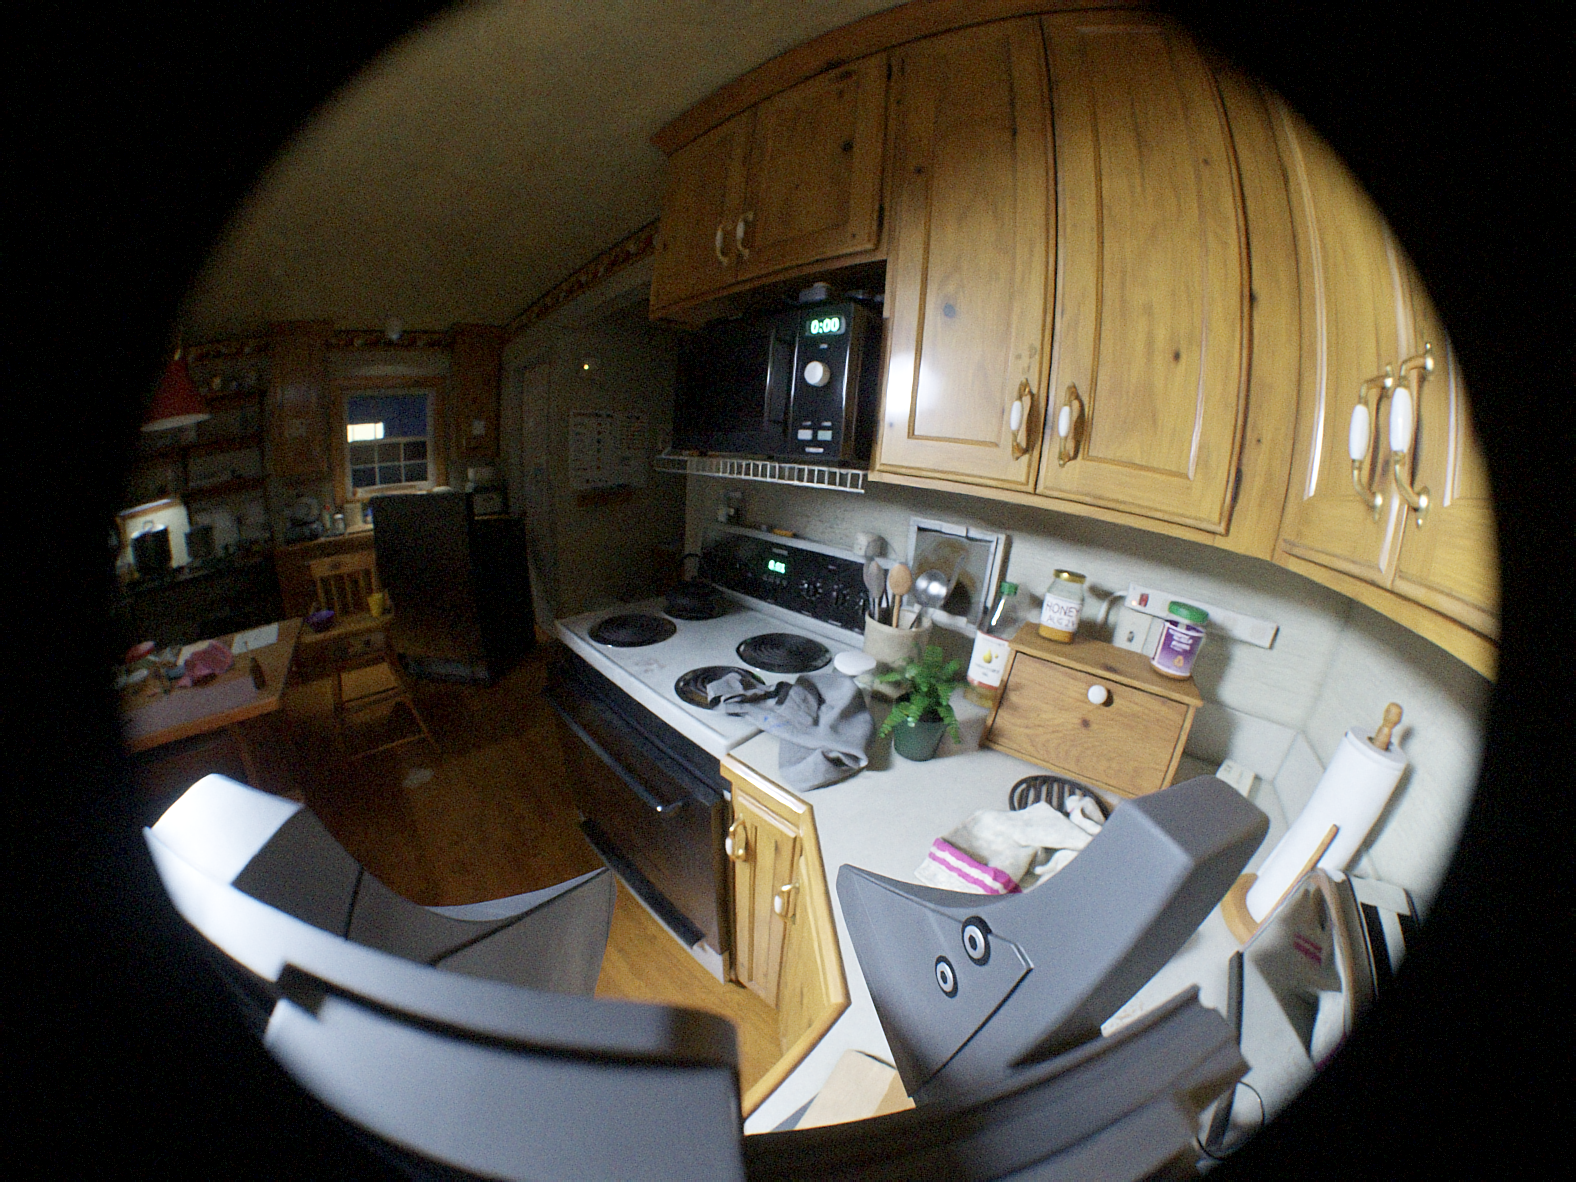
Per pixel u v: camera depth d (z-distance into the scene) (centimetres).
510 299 221.7
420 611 217.5
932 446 70.3
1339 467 24.4
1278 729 61.1
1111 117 36.4
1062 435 54.5
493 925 5.1
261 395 162.0
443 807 144.2
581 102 70.8
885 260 69.1
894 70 53.5
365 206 84.0
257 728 95.8
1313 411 28.6
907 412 71.6
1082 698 70.5
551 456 241.4
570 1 34.7
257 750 90.2
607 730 97.4
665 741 88.8
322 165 51.1
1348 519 21.8
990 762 74.8
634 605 136.6
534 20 37.1
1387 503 16.0
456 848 127.7
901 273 65.6
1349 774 26.8
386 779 147.8
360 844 112.4
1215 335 39.7
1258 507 42.6
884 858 53.7
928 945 7.0
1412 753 24.8
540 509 287.2
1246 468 42.7
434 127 61.4
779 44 57.1
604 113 77.5
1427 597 11.4
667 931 112.5
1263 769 63.5
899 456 74.4
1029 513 91.6
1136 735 63.9
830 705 84.2
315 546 195.5
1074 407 54.9
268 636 107.8
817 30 52.2
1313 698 56.7
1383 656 36.9
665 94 73.3
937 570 98.5
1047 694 74.2
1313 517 28.8
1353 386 20.5
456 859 123.2
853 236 68.8
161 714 48.5
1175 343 44.1
